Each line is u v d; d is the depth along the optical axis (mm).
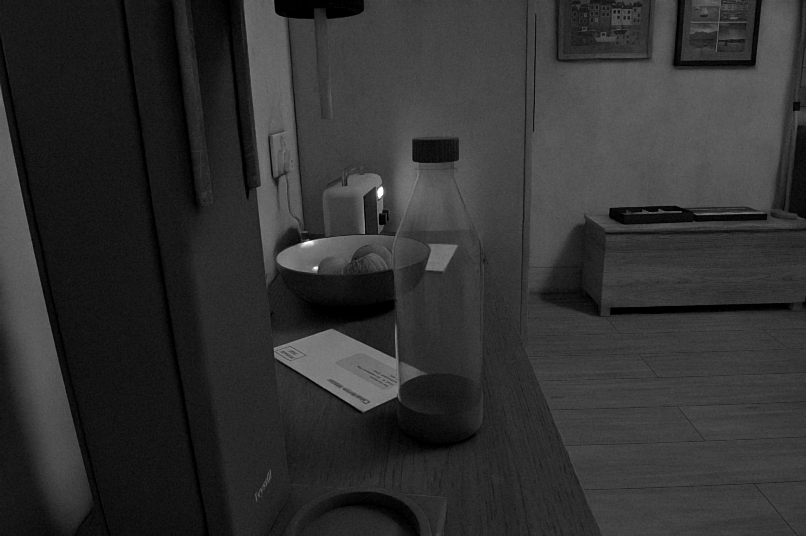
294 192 1373
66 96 289
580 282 3220
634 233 2735
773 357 2351
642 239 2742
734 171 3032
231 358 355
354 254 983
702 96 2925
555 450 535
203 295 320
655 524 1462
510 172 1421
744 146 2992
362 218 1157
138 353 328
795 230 2707
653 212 2890
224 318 345
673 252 2756
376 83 1368
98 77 283
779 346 2450
